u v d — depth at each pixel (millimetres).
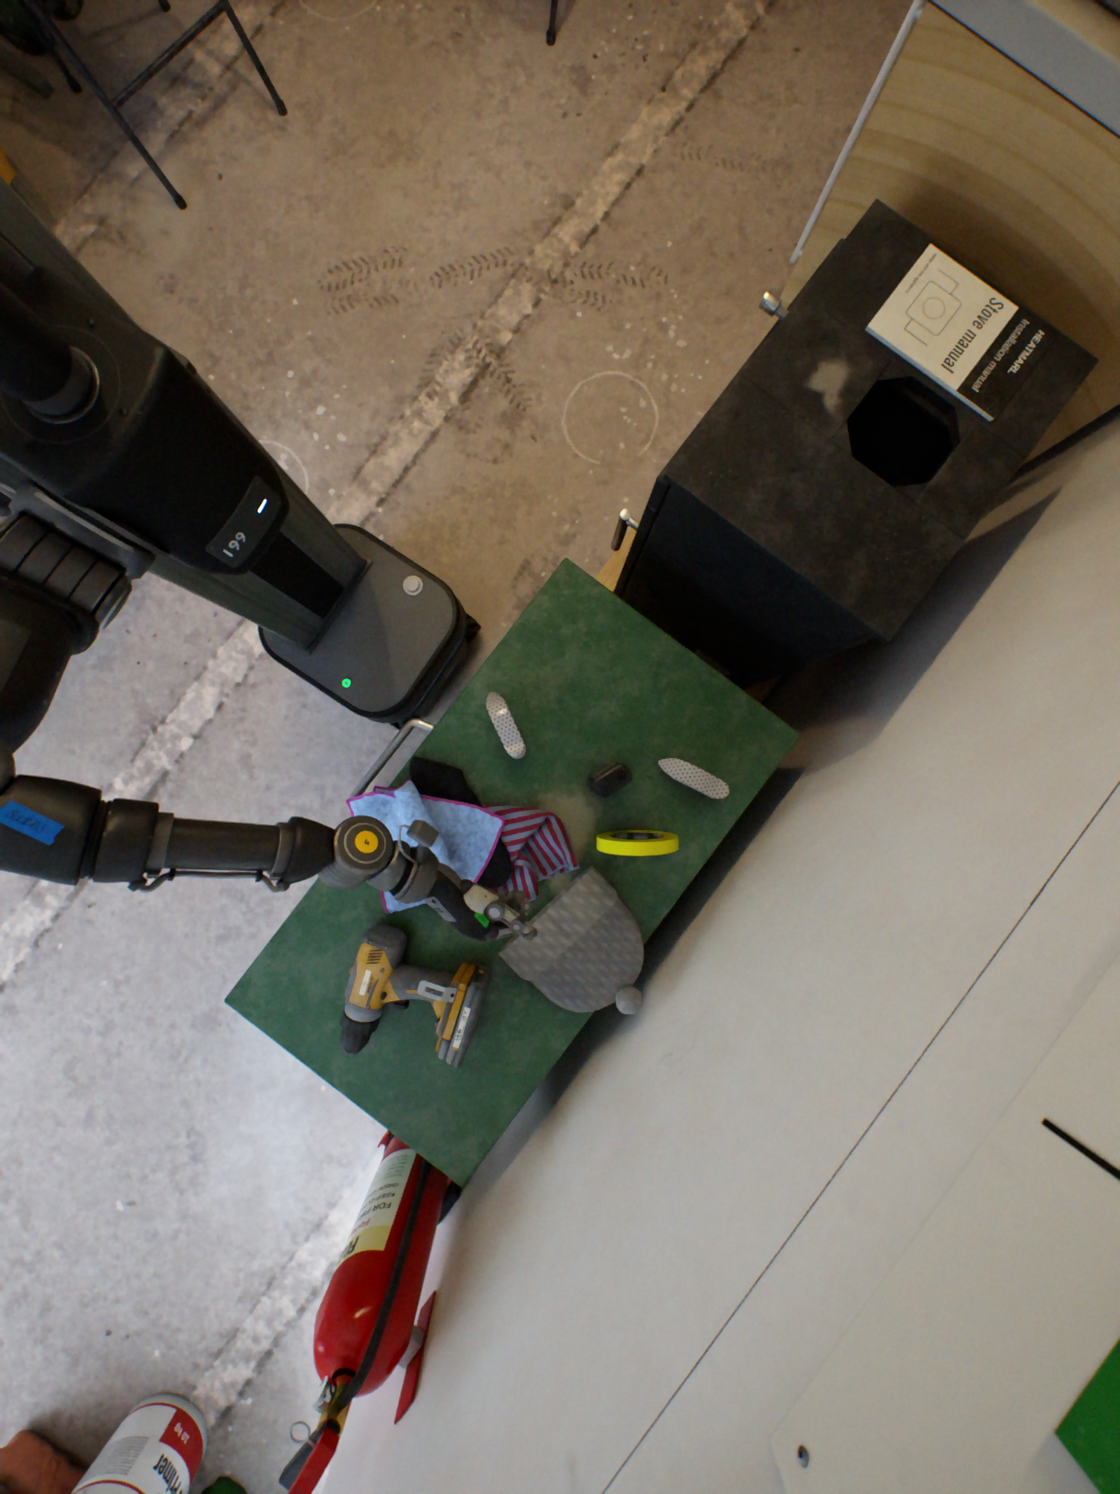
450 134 1452
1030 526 780
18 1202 1363
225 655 1407
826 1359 309
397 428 1427
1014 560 755
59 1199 1363
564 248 1443
